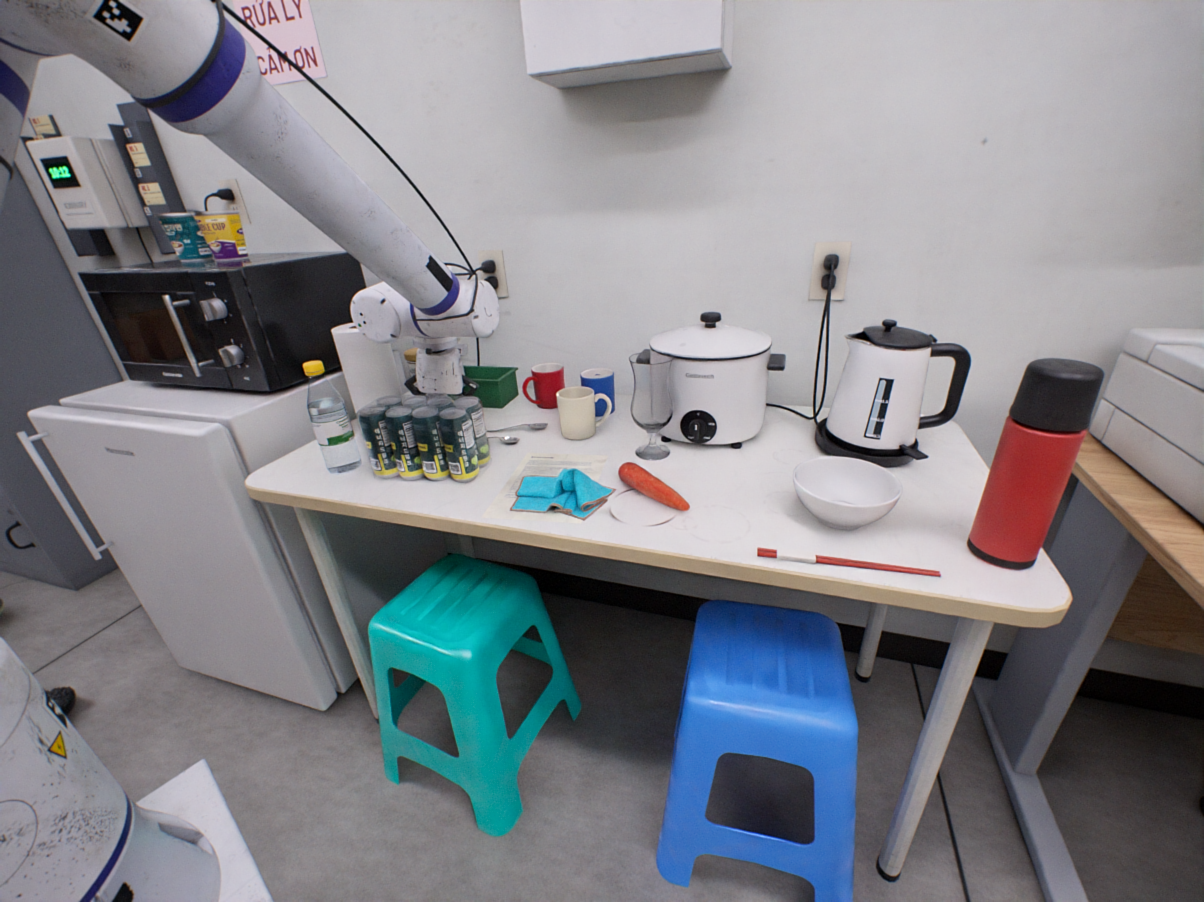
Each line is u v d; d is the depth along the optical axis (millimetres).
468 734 1005
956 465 915
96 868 348
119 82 441
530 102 1104
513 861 1046
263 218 1445
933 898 960
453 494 907
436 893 1004
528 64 940
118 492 1161
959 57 869
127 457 1087
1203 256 885
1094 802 1093
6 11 382
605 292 1236
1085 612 925
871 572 673
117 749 1312
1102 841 1029
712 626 983
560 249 1224
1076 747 1200
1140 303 938
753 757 1215
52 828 323
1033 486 610
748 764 1201
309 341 1195
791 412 1168
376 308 897
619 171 1109
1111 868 988
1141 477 868
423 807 1149
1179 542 713
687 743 877
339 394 1279
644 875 1014
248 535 1089
